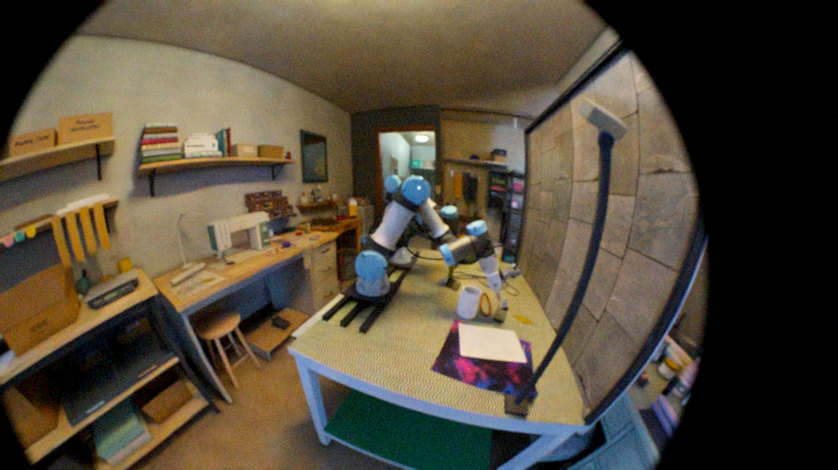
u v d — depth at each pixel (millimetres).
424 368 444
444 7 425
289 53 1007
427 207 588
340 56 1122
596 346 231
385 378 429
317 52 1042
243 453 725
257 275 1130
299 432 888
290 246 1416
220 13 397
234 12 428
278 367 1338
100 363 532
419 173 4982
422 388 391
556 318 465
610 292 214
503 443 647
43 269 293
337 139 2499
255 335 1515
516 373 366
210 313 1161
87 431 329
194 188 1119
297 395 1124
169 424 661
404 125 2369
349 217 2486
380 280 723
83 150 329
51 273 223
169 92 670
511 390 318
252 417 946
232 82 1025
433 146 4485
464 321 597
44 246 288
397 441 650
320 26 717
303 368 559
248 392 1113
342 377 463
